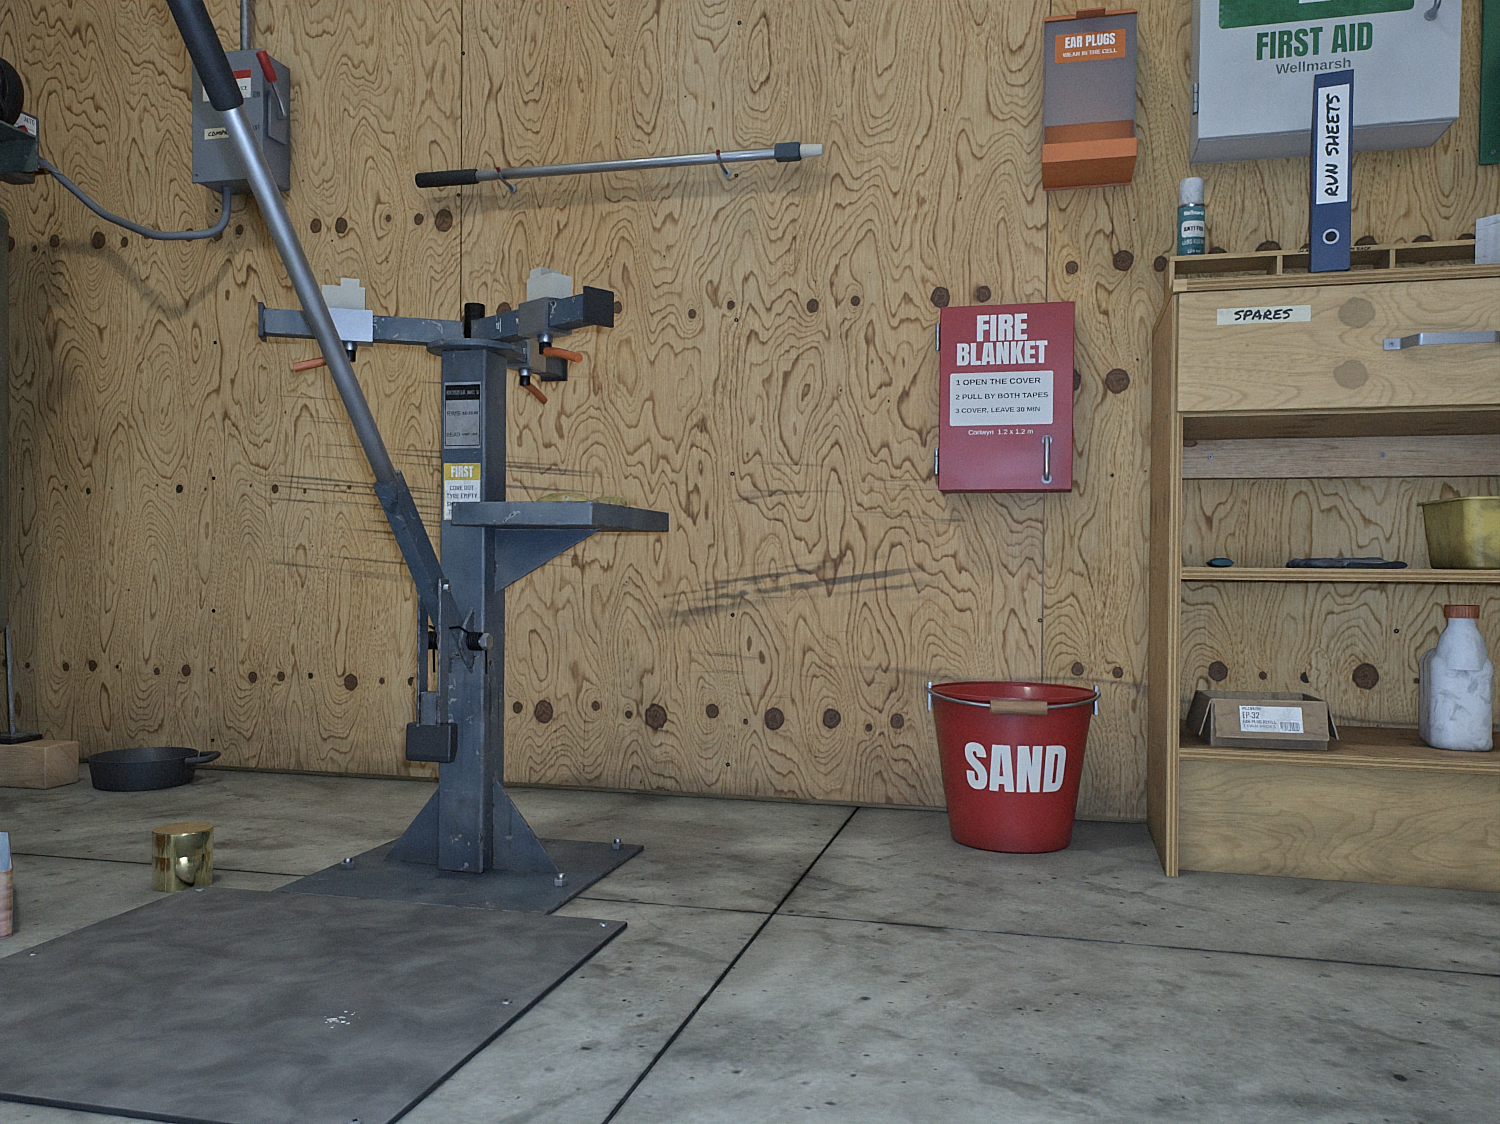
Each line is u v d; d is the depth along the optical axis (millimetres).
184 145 2731
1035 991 1348
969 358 2206
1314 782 1852
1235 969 1430
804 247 2380
